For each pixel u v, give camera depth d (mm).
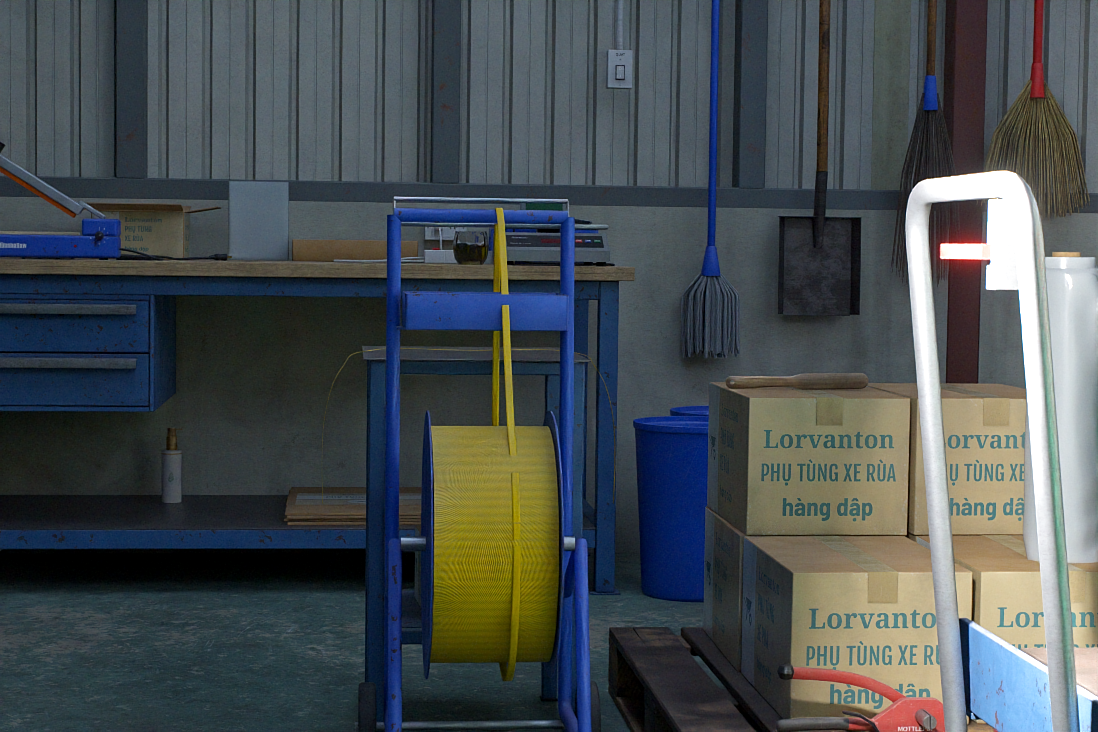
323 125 5843
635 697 3923
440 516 3034
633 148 5958
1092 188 6083
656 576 5125
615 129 5931
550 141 5932
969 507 3632
